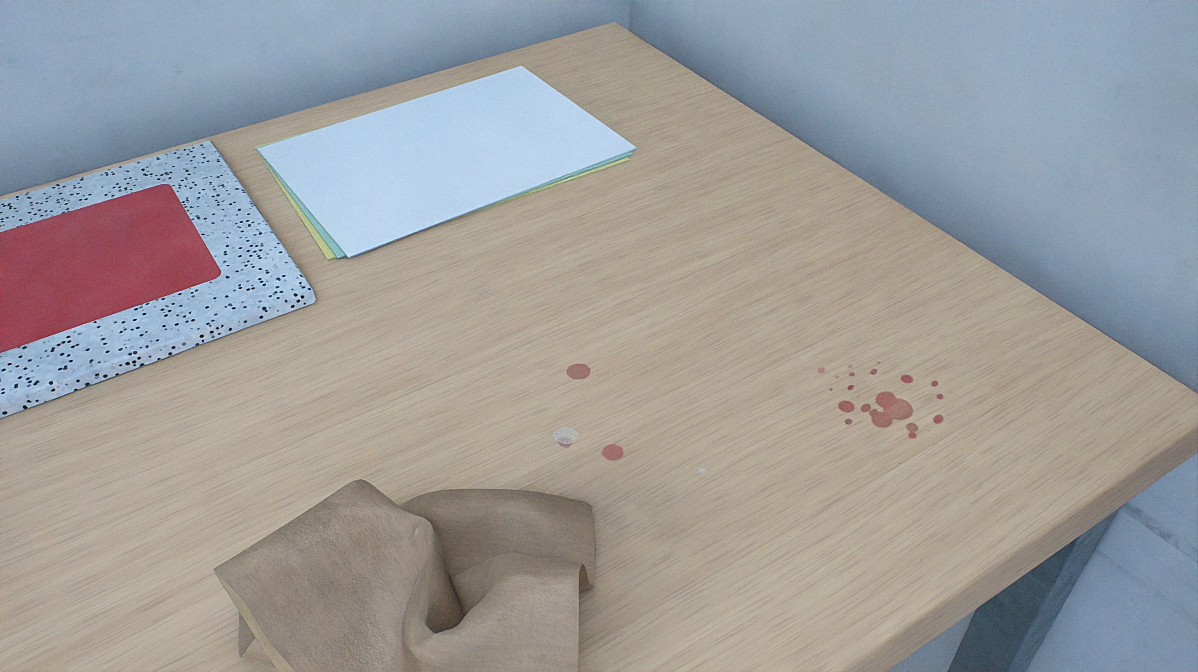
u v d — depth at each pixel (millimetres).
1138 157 565
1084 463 514
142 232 653
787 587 458
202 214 669
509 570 388
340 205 691
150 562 470
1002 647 712
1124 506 669
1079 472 509
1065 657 776
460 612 410
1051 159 615
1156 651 694
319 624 415
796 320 601
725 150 751
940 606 454
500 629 371
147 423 539
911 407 545
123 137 757
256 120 809
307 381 563
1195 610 651
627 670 427
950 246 657
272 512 492
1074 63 577
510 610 374
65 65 705
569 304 614
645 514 490
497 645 371
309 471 513
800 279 631
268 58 785
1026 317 602
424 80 839
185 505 496
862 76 727
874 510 491
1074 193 610
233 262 628
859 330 594
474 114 787
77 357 562
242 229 655
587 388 558
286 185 713
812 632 440
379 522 430
